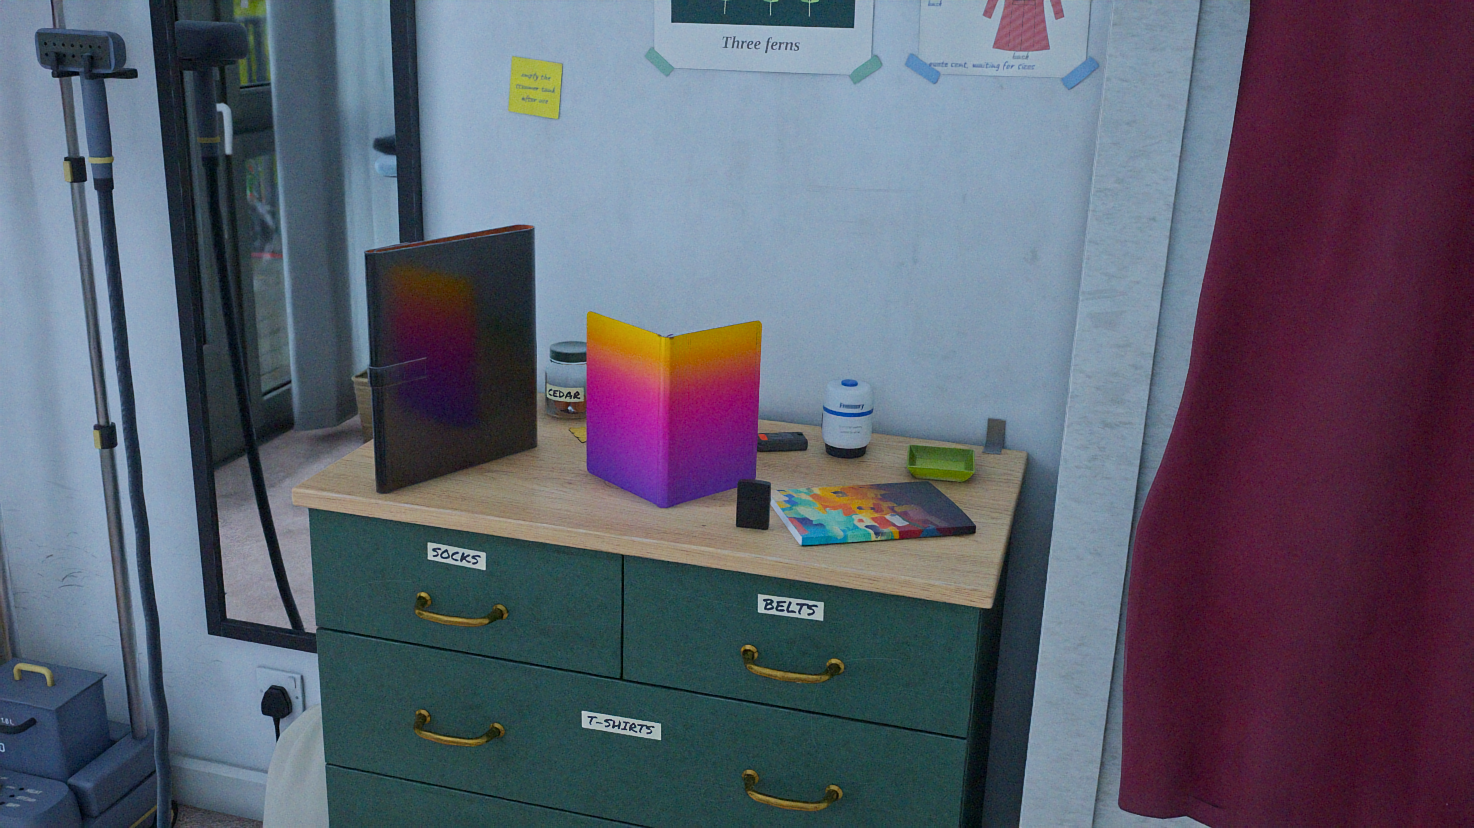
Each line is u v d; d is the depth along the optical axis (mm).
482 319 1733
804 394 1993
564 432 1918
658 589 1610
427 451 1715
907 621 1537
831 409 1840
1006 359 1899
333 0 1993
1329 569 1194
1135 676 1277
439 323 1684
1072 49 1760
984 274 1874
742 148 1912
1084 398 1289
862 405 1831
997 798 2099
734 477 1736
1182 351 1260
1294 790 1266
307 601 2319
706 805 1679
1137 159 1215
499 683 1708
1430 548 1190
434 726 1754
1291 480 1190
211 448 2280
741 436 1725
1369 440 1155
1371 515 1178
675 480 1670
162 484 2347
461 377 1729
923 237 1881
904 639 1545
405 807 1805
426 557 1683
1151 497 1230
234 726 2462
